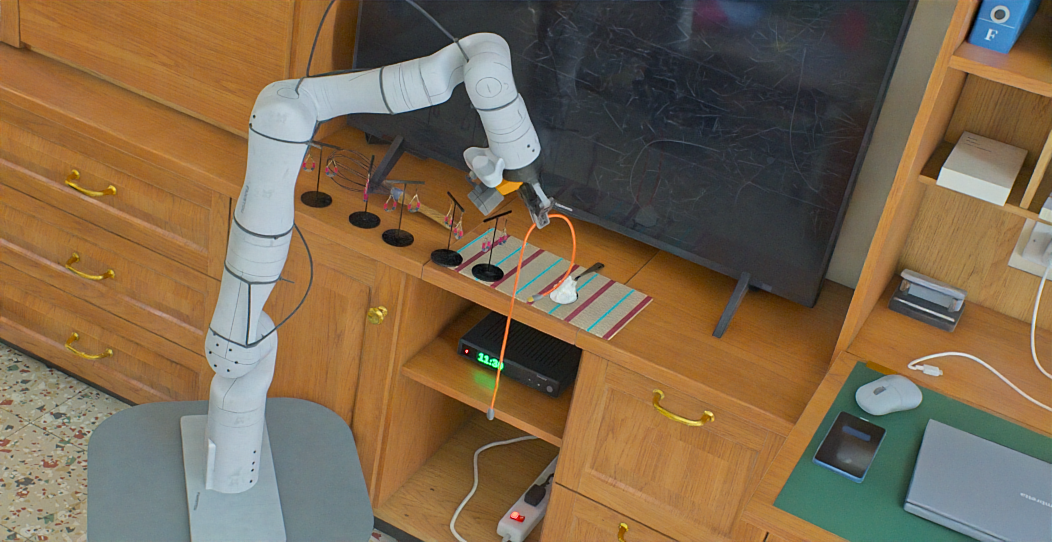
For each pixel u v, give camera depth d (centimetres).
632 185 235.9
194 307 264.3
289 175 198.0
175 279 263.3
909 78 232.3
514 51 236.8
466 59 191.3
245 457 227.7
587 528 239.1
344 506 233.8
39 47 275.8
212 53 255.3
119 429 241.9
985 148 223.9
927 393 212.1
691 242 234.7
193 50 257.2
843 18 207.5
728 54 218.3
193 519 223.8
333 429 251.5
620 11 224.3
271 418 251.4
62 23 270.2
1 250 283.7
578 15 228.2
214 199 250.1
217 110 260.2
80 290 277.3
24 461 275.1
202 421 245.8
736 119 222.0
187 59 258.7
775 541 220.3
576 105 235.0
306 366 255.9
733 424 215.5
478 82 190.2
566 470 235.4
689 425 214.4
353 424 256.0
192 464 235.4
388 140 257.4
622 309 230.0
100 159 260.0
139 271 267.9
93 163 262.3
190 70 259.5
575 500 237.1
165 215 257.9
